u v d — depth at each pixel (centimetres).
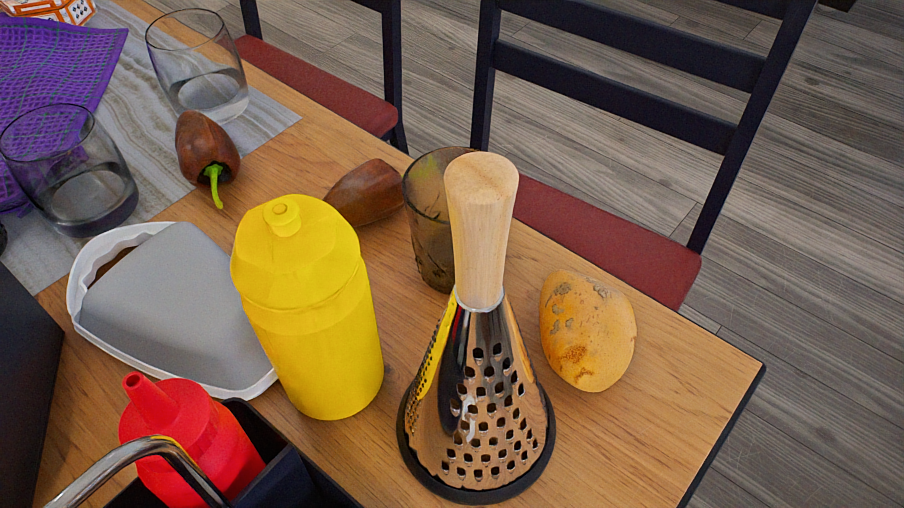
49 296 53.0
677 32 75.2
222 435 32.2
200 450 30.3
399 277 53.6
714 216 85.8
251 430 42.7
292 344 36.1
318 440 44.7
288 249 32.9
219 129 59.4
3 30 75.0
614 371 43.3
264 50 124.1
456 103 187.3
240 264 33.3
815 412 124.5
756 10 68.7
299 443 44.5
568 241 92.1
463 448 38.6
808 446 120.2
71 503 22.5
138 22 79.4
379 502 41.9
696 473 42.8
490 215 26.1
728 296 142.2
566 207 96.4
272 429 38.5
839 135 175.5
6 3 73.5
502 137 177.4
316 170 62.0
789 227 154.7
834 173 166.2
